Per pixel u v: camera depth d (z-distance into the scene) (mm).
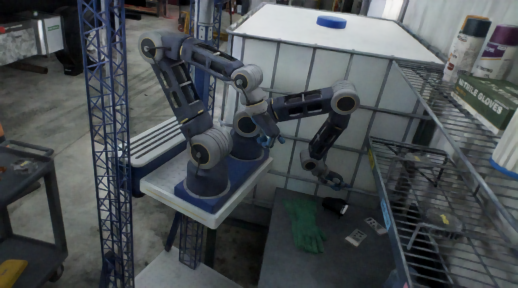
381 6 3846
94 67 5048
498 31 918
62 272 2055
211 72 951
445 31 1678
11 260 1892
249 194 1904
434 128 1586
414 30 2163
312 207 1493
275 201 1524
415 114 1493
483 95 811
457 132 1367
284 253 1266
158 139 1340
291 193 1589
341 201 1503
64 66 4860
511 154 587
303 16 2178
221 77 940
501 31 912
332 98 1180
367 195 1744
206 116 1074
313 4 10382
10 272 1828
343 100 1168
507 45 911
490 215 1064
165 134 1384
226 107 1887
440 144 1495
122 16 953
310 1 10388
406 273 789
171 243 2049
